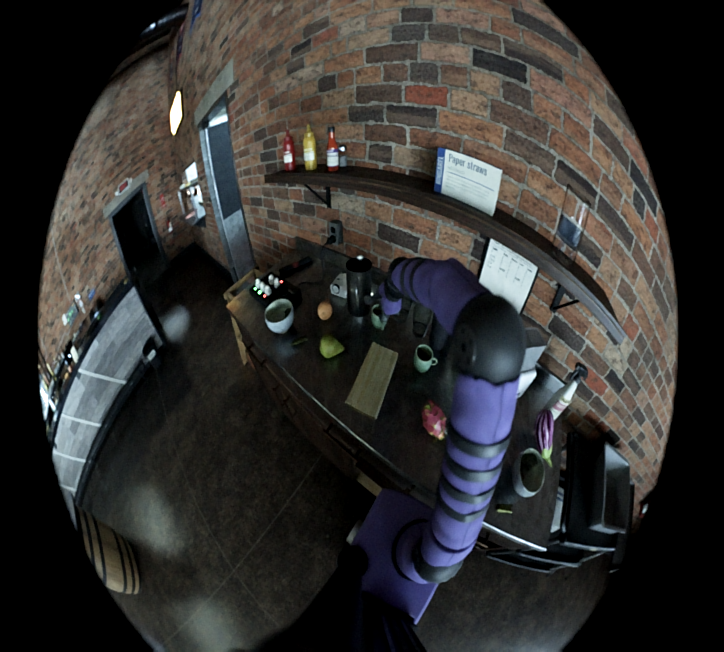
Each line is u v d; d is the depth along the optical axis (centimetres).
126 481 86.4
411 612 30.6
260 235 161.5
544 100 20.7
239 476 128.9
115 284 213.9
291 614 71.2
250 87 77.6
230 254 257.9
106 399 109.2
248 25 42.2
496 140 41.5
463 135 47.9
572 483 40.4
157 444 127.4
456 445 22.1
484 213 46.5
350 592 12.6
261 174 119.2
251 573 85.3
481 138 44.6
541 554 46.5
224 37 49.1
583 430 54.4
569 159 25.2
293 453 144.5
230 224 237.1
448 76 37.6
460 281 24.6
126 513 64.1
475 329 19.3
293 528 111.1
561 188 32.7
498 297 19.9
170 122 187.7
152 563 51.0
